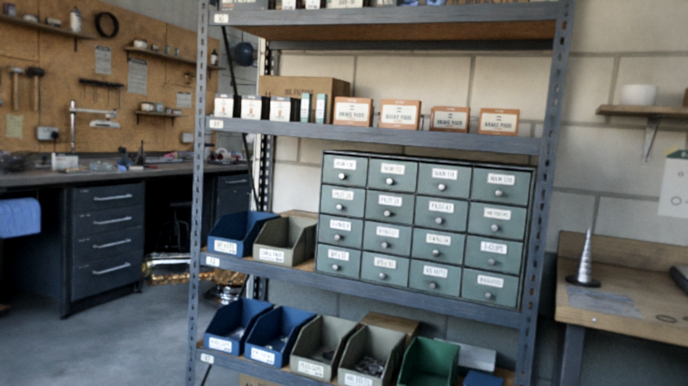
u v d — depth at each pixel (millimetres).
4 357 2637
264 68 2077
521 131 1769
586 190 1708
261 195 2163
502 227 1371
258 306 1986
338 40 1955
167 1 4750
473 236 1403
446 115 1634
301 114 1606
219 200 4411
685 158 1591
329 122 1814
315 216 1946
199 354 1804
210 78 5370
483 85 1805
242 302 2013
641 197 1650
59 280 3185
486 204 1382
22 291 3590
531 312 1353
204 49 1686
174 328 3120
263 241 1748
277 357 1694
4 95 3449
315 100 1829
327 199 1566
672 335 1112
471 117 1833
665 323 1133
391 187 1483
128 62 4362
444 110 1635
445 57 1849
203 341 1867
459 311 1430
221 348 1782
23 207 2815
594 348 1738
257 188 2204
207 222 4445
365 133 1495
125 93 4367
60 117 3837
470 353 1771
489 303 1406
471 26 1560
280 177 2156
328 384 1615
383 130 1473
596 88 1671
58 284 3192
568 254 1717
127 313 3309
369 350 1819
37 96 3604
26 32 3541
